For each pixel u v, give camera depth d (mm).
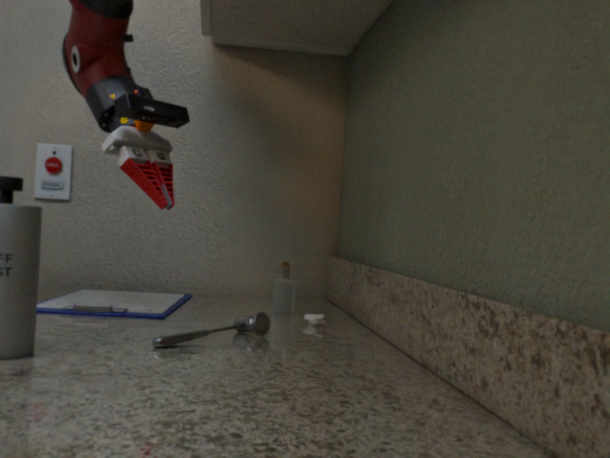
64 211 1336
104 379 609
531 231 557
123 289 1354
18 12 1322
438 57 825
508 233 601
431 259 808
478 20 701
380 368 728
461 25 751
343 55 1410
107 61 981
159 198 927
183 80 1371
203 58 1377
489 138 655
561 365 459
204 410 527
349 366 729
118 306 1078
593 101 476
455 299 664
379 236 1068
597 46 474
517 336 527
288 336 906
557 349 465
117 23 942
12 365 644
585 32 491
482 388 587
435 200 806
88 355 710
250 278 1393
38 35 1328
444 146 785
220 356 744
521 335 520
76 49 955
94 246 1345
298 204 1408
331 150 1418
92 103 974
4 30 1318
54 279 1334
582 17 497
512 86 610
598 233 460
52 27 1332
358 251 1216
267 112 1397
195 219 1375
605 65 463
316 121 1413
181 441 450
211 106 1380
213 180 1381
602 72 466
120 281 1353
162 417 502
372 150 1151
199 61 1376
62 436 446
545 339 483
